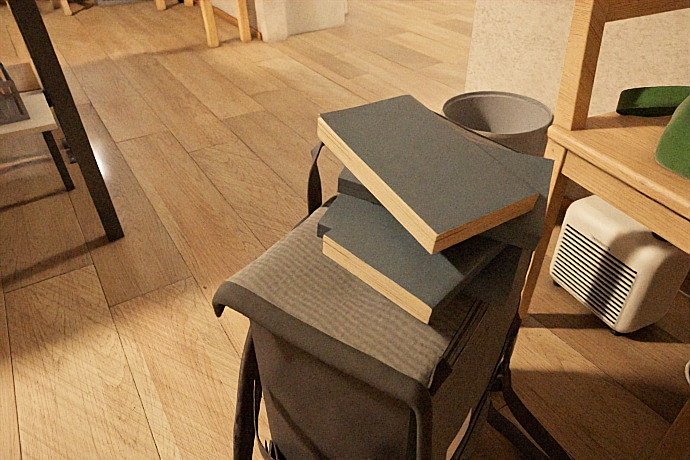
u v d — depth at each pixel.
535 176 0.460
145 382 0.959
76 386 0.958
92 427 0.888
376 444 0.436
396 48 2.587
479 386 0.497
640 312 0.963
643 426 0.867
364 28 2.900
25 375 0.982
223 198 1.475
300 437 0.506
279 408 0.506
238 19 2.689
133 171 1.616
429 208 0.386
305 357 0.427
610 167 0.696
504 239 0.420
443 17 3.045
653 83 1.081
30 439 0.874
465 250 0.413
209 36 2.623
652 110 0.796
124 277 1.203
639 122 0.784
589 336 1.026
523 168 0.468
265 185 1.530
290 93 2.127
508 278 0.426
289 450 0.540
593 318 1.065
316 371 0.426
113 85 2.236
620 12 0.720
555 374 0.953
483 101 1.339
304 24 2.831
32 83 1.643
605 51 1.145
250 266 0.428
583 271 1.032
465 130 0.643
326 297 0.419
